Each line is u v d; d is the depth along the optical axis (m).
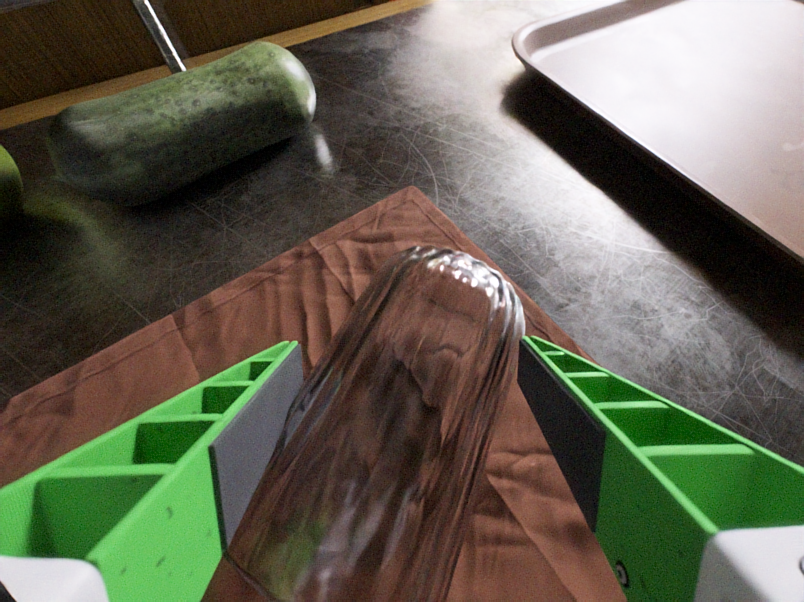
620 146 0.255
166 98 0.181
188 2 0.269
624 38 0.337
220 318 0.168
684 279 0.195
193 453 0.060
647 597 0.056
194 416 0.071
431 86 0.283
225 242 0.193
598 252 0.202
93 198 0.185
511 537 0.129
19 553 0.053
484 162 0.238
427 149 0.242
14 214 0.185
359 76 0.285
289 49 0.302
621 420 0.074
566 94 0.252
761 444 0.152
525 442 0.145
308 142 0.240
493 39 0.330
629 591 0.060
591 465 0.070
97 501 0.056
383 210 0.210
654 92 0.289
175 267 0.183
